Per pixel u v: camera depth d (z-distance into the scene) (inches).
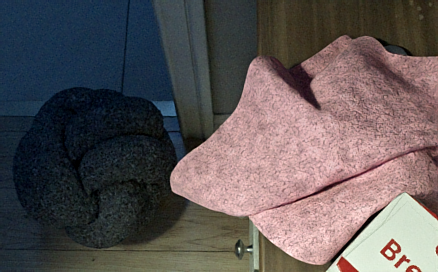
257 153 16.90
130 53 54.76
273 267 16.33
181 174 18.47
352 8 19.19
